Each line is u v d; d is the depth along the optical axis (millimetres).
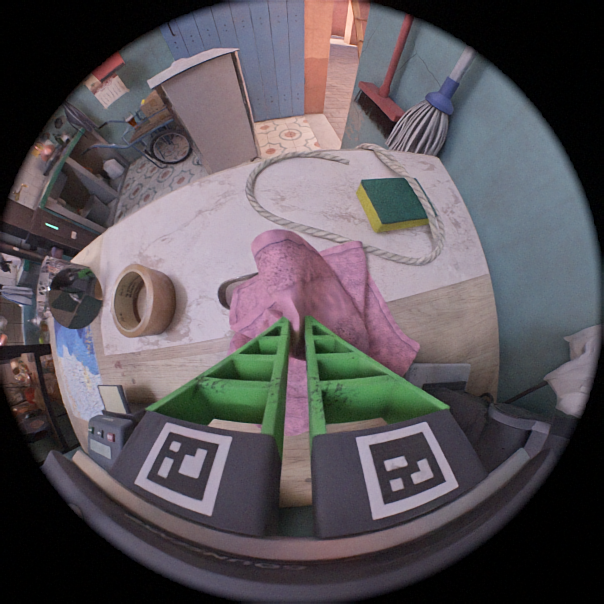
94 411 204
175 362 215
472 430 102
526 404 142
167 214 232
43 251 333
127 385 212
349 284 177
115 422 133
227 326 215
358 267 181
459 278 215
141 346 215
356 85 399
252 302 184
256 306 180
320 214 225
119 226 235
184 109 458
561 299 88
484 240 259
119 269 226
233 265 221
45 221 270
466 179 245
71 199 712
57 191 418
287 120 1183
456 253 218
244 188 231
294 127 1170
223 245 224
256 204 217
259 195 229
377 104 324
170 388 211
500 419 72
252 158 1068
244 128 773
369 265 218
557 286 95
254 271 220
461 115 155
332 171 232
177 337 215
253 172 223
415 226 222
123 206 1150
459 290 216
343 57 1439
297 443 203
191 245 225
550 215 80
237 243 224
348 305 146
